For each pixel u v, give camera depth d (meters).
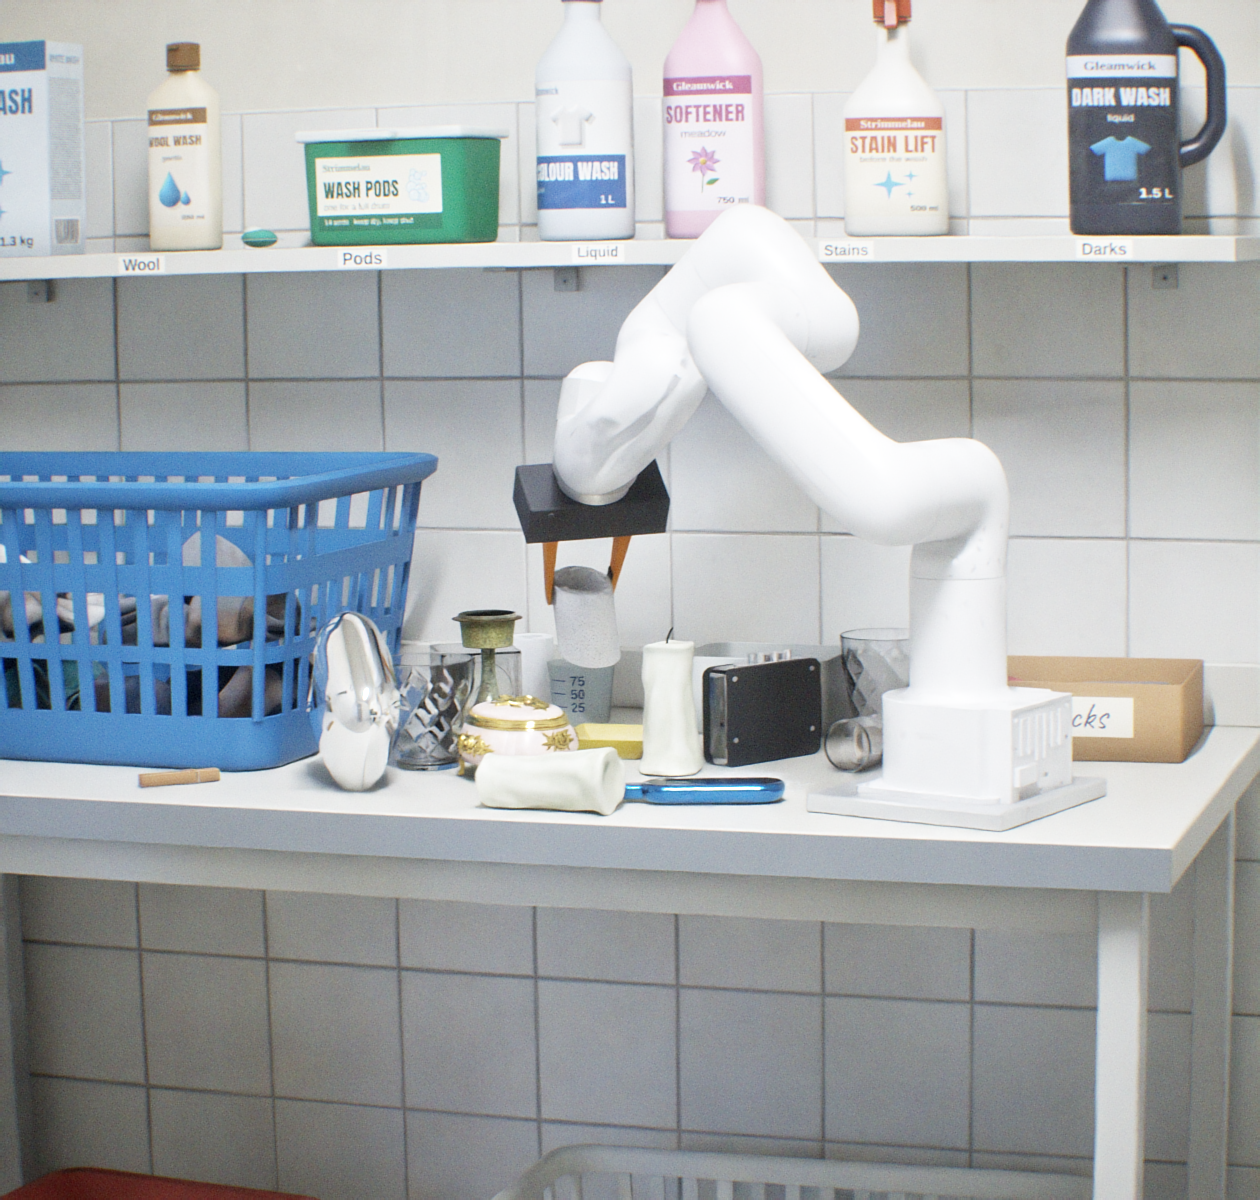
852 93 3.011
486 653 2.883
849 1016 3.132
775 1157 3.029
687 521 3.122
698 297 2.654
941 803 2.497
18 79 3.117
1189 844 2.468
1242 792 2.776
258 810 2.626
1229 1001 2.949
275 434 3.257
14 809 2.705
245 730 2.784
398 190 2.963
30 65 3.112
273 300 3.239
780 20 3.031
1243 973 2.993
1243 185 2.897
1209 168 2.906
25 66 3.113
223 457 3.119
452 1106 3.289
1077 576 2.999
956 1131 3.110
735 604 3.116
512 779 2.576
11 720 2.867
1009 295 2.986
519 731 2.688
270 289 3.238
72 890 3.408
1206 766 2.723
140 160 3.269
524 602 3.190
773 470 3.086
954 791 2.504
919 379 3.027
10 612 2.912
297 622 2.874
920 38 2.988
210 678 2.778
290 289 3.231
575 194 2.912
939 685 2.527
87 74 3.285
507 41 3.126
